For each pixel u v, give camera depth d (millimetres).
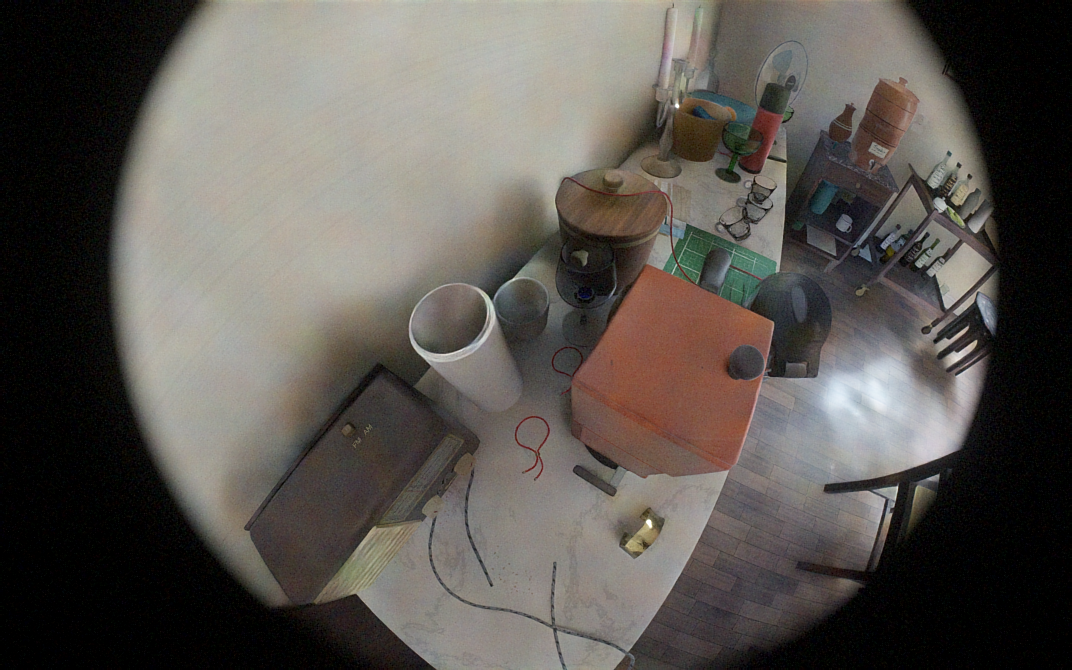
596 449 338
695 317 197
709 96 1000
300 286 243
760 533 781
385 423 250
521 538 295
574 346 468
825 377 1146
